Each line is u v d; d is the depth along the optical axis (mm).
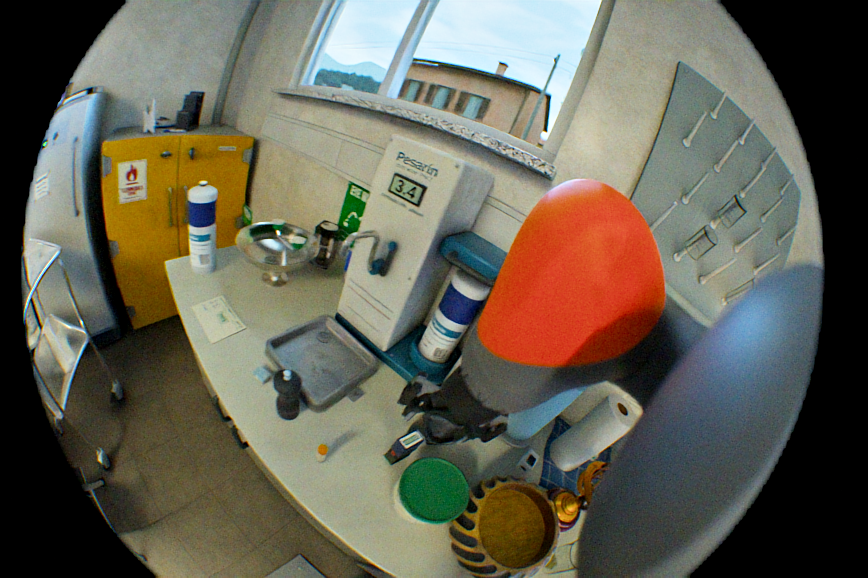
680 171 383
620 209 111
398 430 498
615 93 431
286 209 1198
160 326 1104
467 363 219
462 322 581
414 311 659
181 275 560
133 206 705
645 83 373
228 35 894
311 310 708
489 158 660
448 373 619
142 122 772
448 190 454
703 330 101
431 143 733
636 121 426
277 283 726
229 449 833
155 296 1008
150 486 411
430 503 310
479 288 547
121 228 679
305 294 754
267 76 1109
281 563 490
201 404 928
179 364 1015
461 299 555
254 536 544
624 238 107
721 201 328
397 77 790
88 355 568
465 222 606
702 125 305
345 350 633
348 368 589
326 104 910
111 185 541
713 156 312
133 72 495
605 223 110
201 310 511
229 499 630
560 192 147
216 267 662
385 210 535
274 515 679
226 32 866
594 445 442
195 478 610
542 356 149
